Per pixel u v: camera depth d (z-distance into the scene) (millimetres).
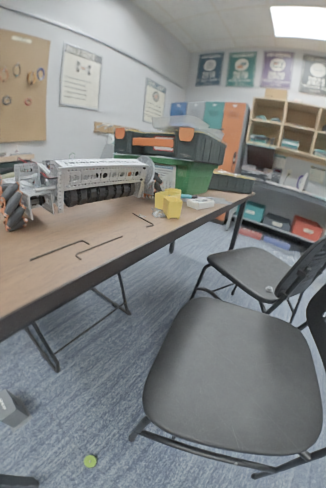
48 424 492
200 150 543
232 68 2056
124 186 441
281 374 382
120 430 539
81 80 1300
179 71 2258
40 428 469
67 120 1410
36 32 759
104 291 1242
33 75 948
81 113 1487
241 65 1968
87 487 337
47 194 330
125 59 1521
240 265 854
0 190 256
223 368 401
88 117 1569
